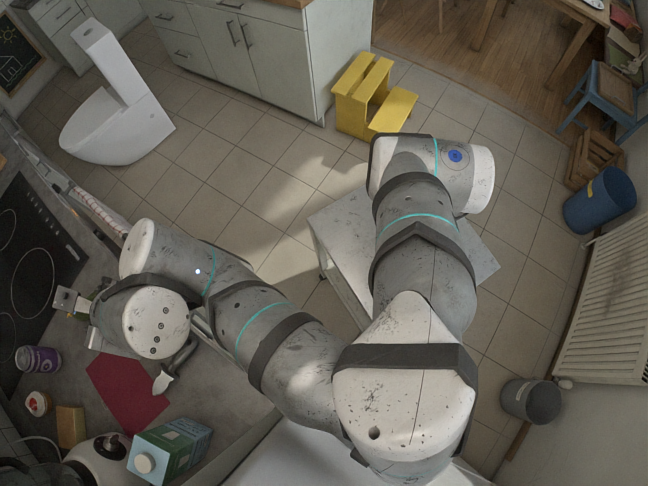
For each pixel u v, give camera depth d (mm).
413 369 186
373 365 196
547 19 2272
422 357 189
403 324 224
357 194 918
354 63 1591
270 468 227
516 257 1566
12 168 850
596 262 1297
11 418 572
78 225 746
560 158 1752
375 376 198
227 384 605
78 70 2249
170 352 376
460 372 174
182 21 1505
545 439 1068
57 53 2032
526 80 1981
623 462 620
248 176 1804
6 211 782
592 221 1417
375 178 465
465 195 472
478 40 1992
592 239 1565
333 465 311
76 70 2230
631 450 620
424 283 263
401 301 248
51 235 736
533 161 1751
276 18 1173
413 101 1706
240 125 1933
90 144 1526
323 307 1546
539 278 1520
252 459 228
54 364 594
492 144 1800
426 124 1863
